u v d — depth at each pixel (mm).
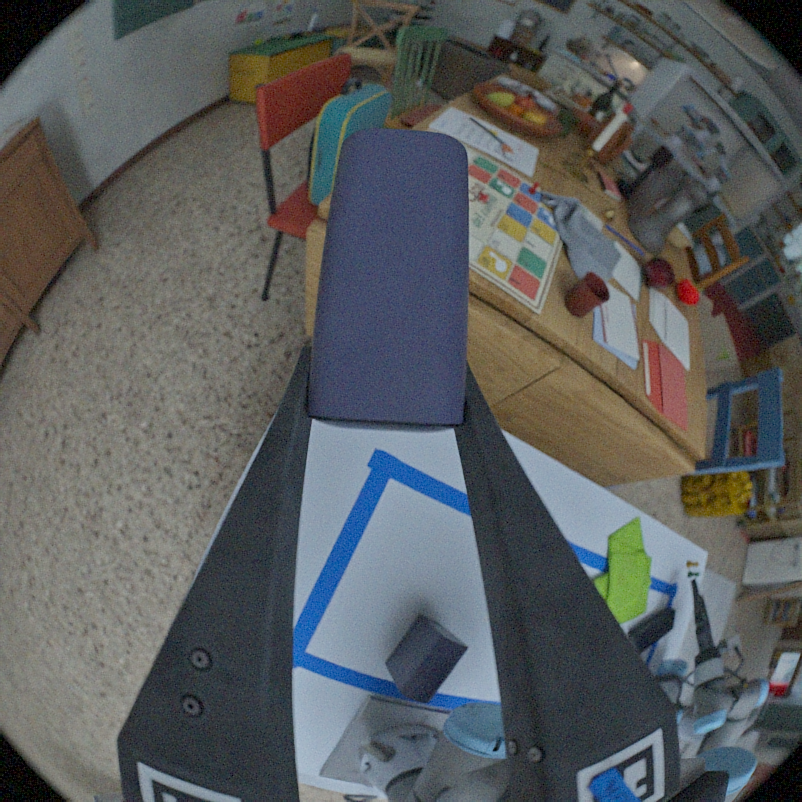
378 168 71
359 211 72
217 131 1364
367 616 358
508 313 500
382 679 336
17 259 547
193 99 1190
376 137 71
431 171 72
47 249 698
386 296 73
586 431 640
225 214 1224
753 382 684
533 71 1968
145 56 584
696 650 1264
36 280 710
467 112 658
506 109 671
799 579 939
